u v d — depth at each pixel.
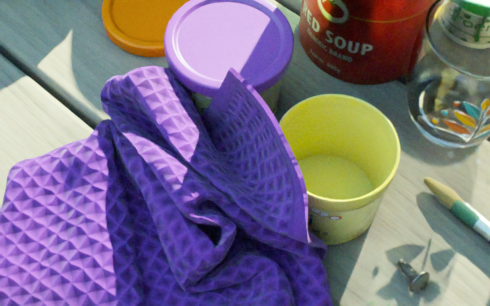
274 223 0.373
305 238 0.367
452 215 0.434
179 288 0.397
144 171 0.405
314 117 0.427
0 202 0.450
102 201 0.404
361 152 0.441
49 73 0.501
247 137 0.420
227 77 0.388
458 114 0.408
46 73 0.502
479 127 0.414
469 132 0.419
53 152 0.429
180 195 0.375
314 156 0.457
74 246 0.395
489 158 0.454
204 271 0.381
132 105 0.436
